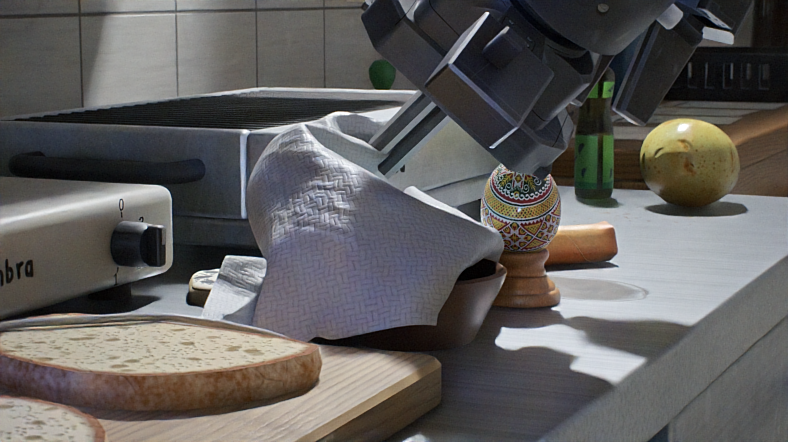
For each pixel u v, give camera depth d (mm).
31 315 847
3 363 606
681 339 790
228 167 983
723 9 828
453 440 609
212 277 900
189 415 570
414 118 811
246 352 610
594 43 743
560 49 759
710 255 1030
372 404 591
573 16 731
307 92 1360
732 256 1026
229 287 834
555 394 677
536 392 681
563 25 735
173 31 1491
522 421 635
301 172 766
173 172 967
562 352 756
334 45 1789
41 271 793
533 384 695
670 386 772
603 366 727
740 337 907
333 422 563
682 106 2047
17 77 1287
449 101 703
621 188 1519
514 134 785
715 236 1109
